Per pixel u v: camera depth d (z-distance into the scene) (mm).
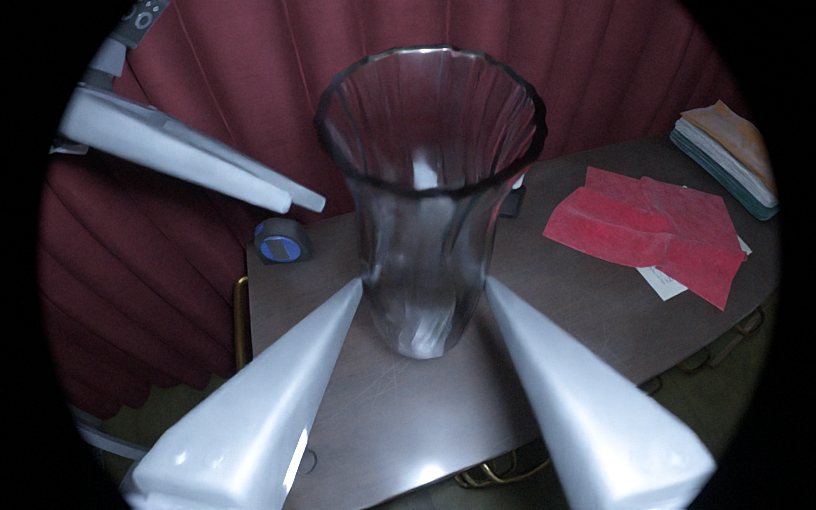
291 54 453
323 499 294
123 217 515
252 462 60
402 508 842
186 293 691
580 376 82
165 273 627
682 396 970
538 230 493
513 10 500
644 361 361
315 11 377
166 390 1056
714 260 432
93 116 123
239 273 719
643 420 65
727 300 401
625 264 445
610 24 571
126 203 523
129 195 532
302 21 395
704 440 872
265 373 88
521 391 351
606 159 596
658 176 564
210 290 780
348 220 522
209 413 71
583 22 516
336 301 139
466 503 843
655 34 606
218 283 710
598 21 512
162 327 741
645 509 51
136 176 459
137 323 700
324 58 426
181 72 380
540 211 517
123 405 1017
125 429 965
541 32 492
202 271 672
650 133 828
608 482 53
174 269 649
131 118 128
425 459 315
